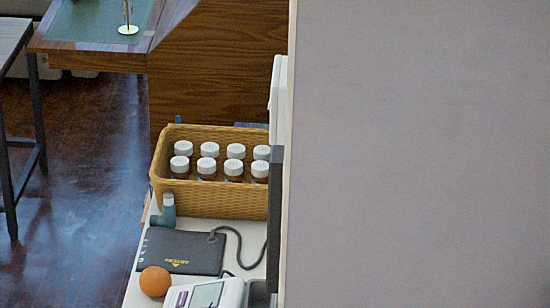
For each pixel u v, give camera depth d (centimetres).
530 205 125.8
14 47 336.4
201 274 212.5
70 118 418.4
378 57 116.2
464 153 122.3
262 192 222.1
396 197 126.4
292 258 132.5
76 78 445.7
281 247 131.9
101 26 323.2
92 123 415.7
